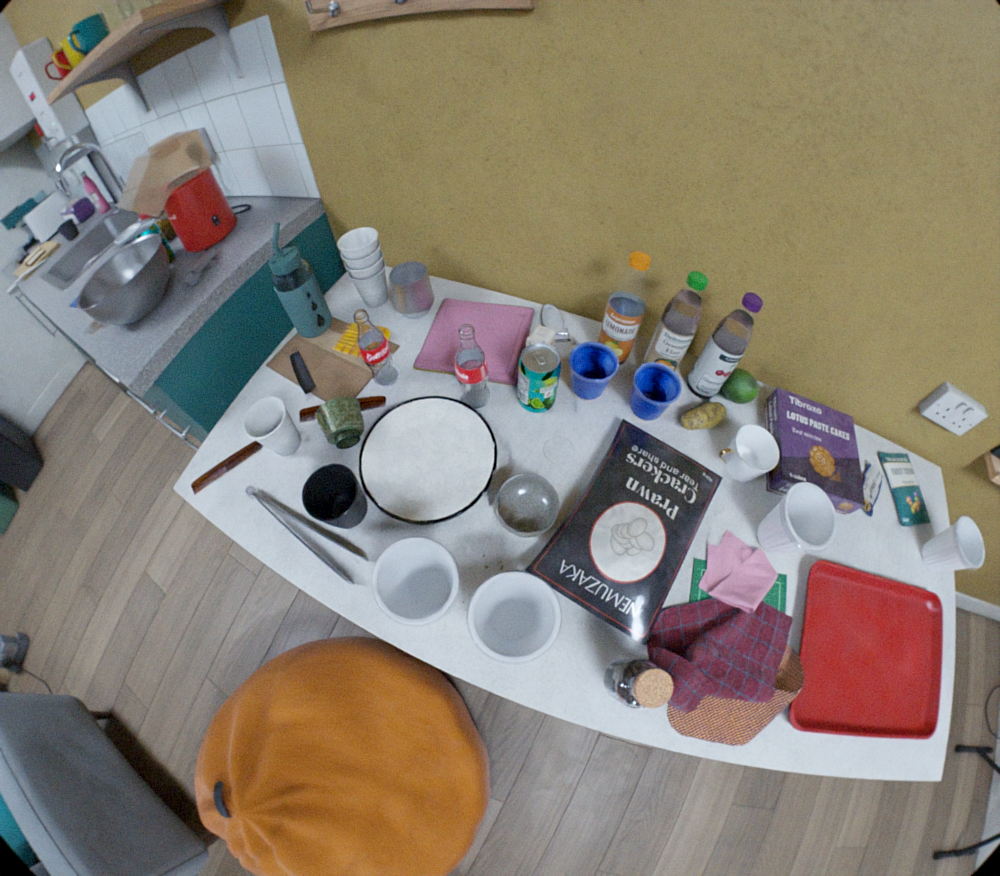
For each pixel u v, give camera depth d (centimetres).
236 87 56.3
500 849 75.3
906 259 38.1
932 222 31.6
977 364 40.1
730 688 40.3
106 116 68.8
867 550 51.3
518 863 72.5
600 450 63.3
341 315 81.0
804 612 46.5
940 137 23.1
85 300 52.7
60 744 49.2
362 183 72.7
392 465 61.7
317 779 63.2
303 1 38.9
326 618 113.6
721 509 57.3
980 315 34.7
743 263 55.3
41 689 79.2
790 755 35.9
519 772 89.3
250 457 62.9
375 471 60.5
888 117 26.0
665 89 38.9
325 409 59.0
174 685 94.6
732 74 33.1
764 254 52.0
